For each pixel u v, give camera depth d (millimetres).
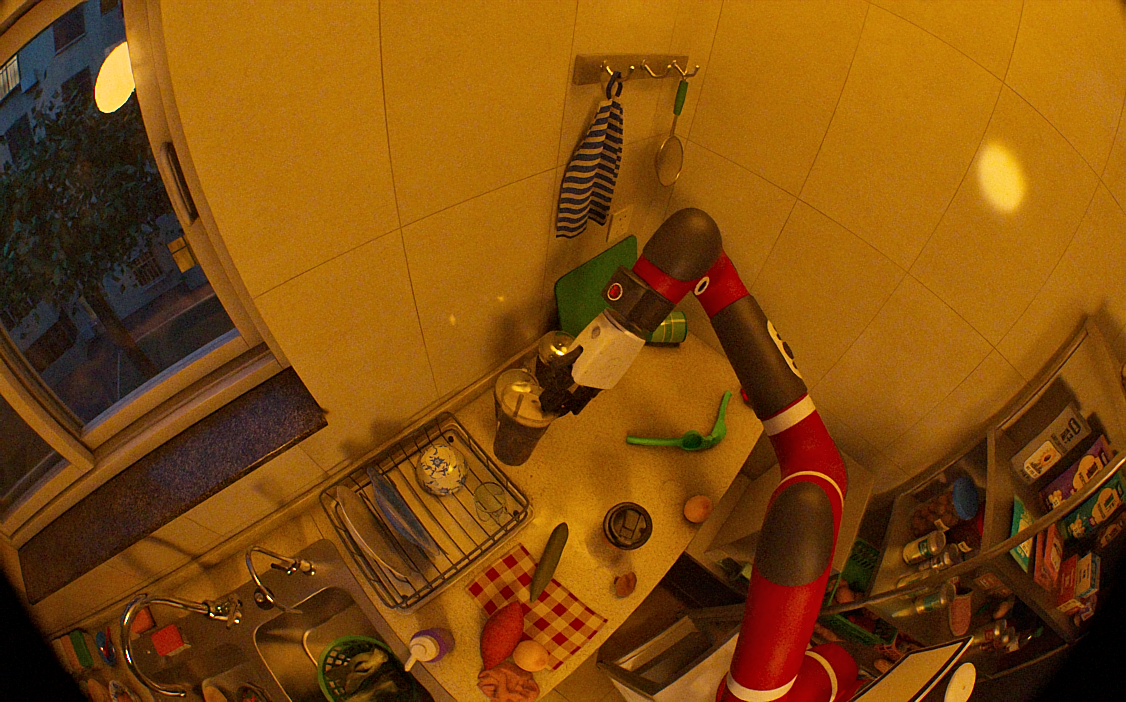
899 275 609
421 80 390
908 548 546
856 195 627
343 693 401
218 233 372
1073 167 208
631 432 863
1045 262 316
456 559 602
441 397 796
